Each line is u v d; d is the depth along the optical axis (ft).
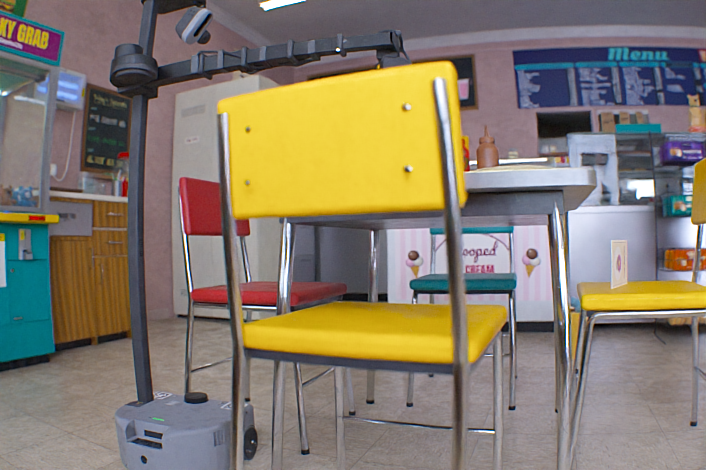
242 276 12.959
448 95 1.959
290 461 4.274
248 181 2.328
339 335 2.345
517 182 3.098
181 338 10.488
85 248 9.017
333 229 18.156
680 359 6.862
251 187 2.383
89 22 10.479
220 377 7.285
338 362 2.370
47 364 7.284
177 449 3.548
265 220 13.162
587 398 5.629
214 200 5.418
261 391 6.597
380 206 2.152
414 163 2.061
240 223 5.855
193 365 8.001
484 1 15.239
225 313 13.171
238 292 2.480
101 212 9.441
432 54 18.841
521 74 17.625
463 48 18.436
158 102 13.265
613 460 3.767
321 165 2.224
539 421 5.032
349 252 17.938
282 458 4.338
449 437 4.799
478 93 18.270
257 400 6.174
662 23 15.031
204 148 13.429
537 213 3.274
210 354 8.930
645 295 3.369
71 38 10.002
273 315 13.432
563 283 3.184
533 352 8.526
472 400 6.006
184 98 13.739
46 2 9.067
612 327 10.360
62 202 8.455
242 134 2.363
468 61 18.306
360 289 17.795
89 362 7.725
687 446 3.708
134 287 4.246
